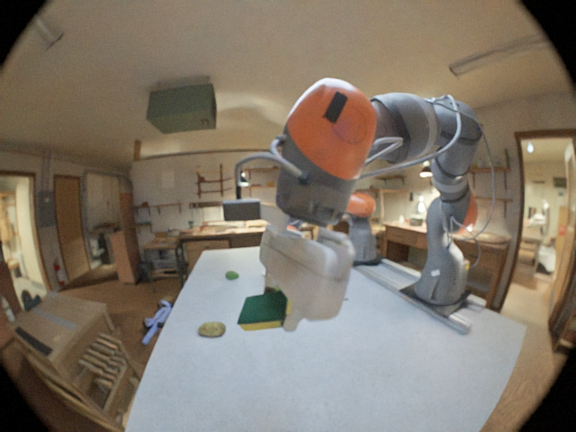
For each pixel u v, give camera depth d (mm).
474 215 411
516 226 837
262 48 991
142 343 1129
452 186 390
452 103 248
